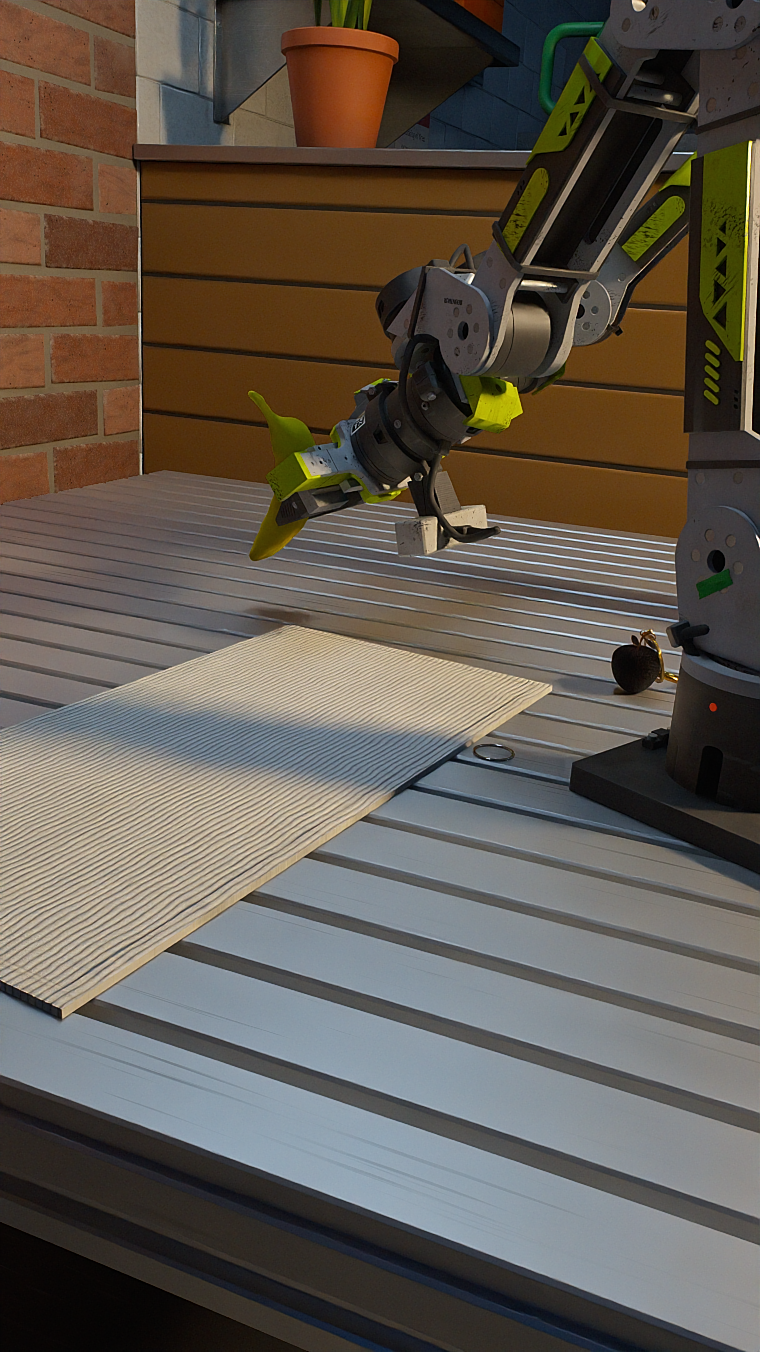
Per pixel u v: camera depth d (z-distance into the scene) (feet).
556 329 2.454
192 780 1.982
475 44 6.502
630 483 4.820
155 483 4.881
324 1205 1.117
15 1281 2.948
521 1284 1.050
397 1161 1.165
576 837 1.894
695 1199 1.146
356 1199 1.113
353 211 4.996
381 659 2.701
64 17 4.770
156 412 5.686
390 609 3.183
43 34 4.672
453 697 2.477
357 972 1.480
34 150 4.733
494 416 2.585
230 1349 2.799
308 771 2.049
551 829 1.917
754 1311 1.022
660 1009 1.459
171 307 5.485
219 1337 2.828
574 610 3.298
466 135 8.867
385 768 2.084
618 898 1.708
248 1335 2.838
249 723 2.255
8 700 2.330
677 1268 1.060
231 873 1.679
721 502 1.916
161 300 5.497
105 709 2.279
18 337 4.842
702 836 1.876
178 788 1.947
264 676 2.531
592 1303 1.025
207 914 1.571
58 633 2.780
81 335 5.209
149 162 5.329
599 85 2.005
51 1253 3.036
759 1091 1.307
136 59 5.214
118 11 5.047
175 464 5.717
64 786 1.927
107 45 5.025
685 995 1.478
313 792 1.966
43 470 5.143
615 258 3.040
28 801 1.865
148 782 1.963
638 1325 1.013
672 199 2.945
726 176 1.811
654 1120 1.248
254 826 1.829
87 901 1.580
